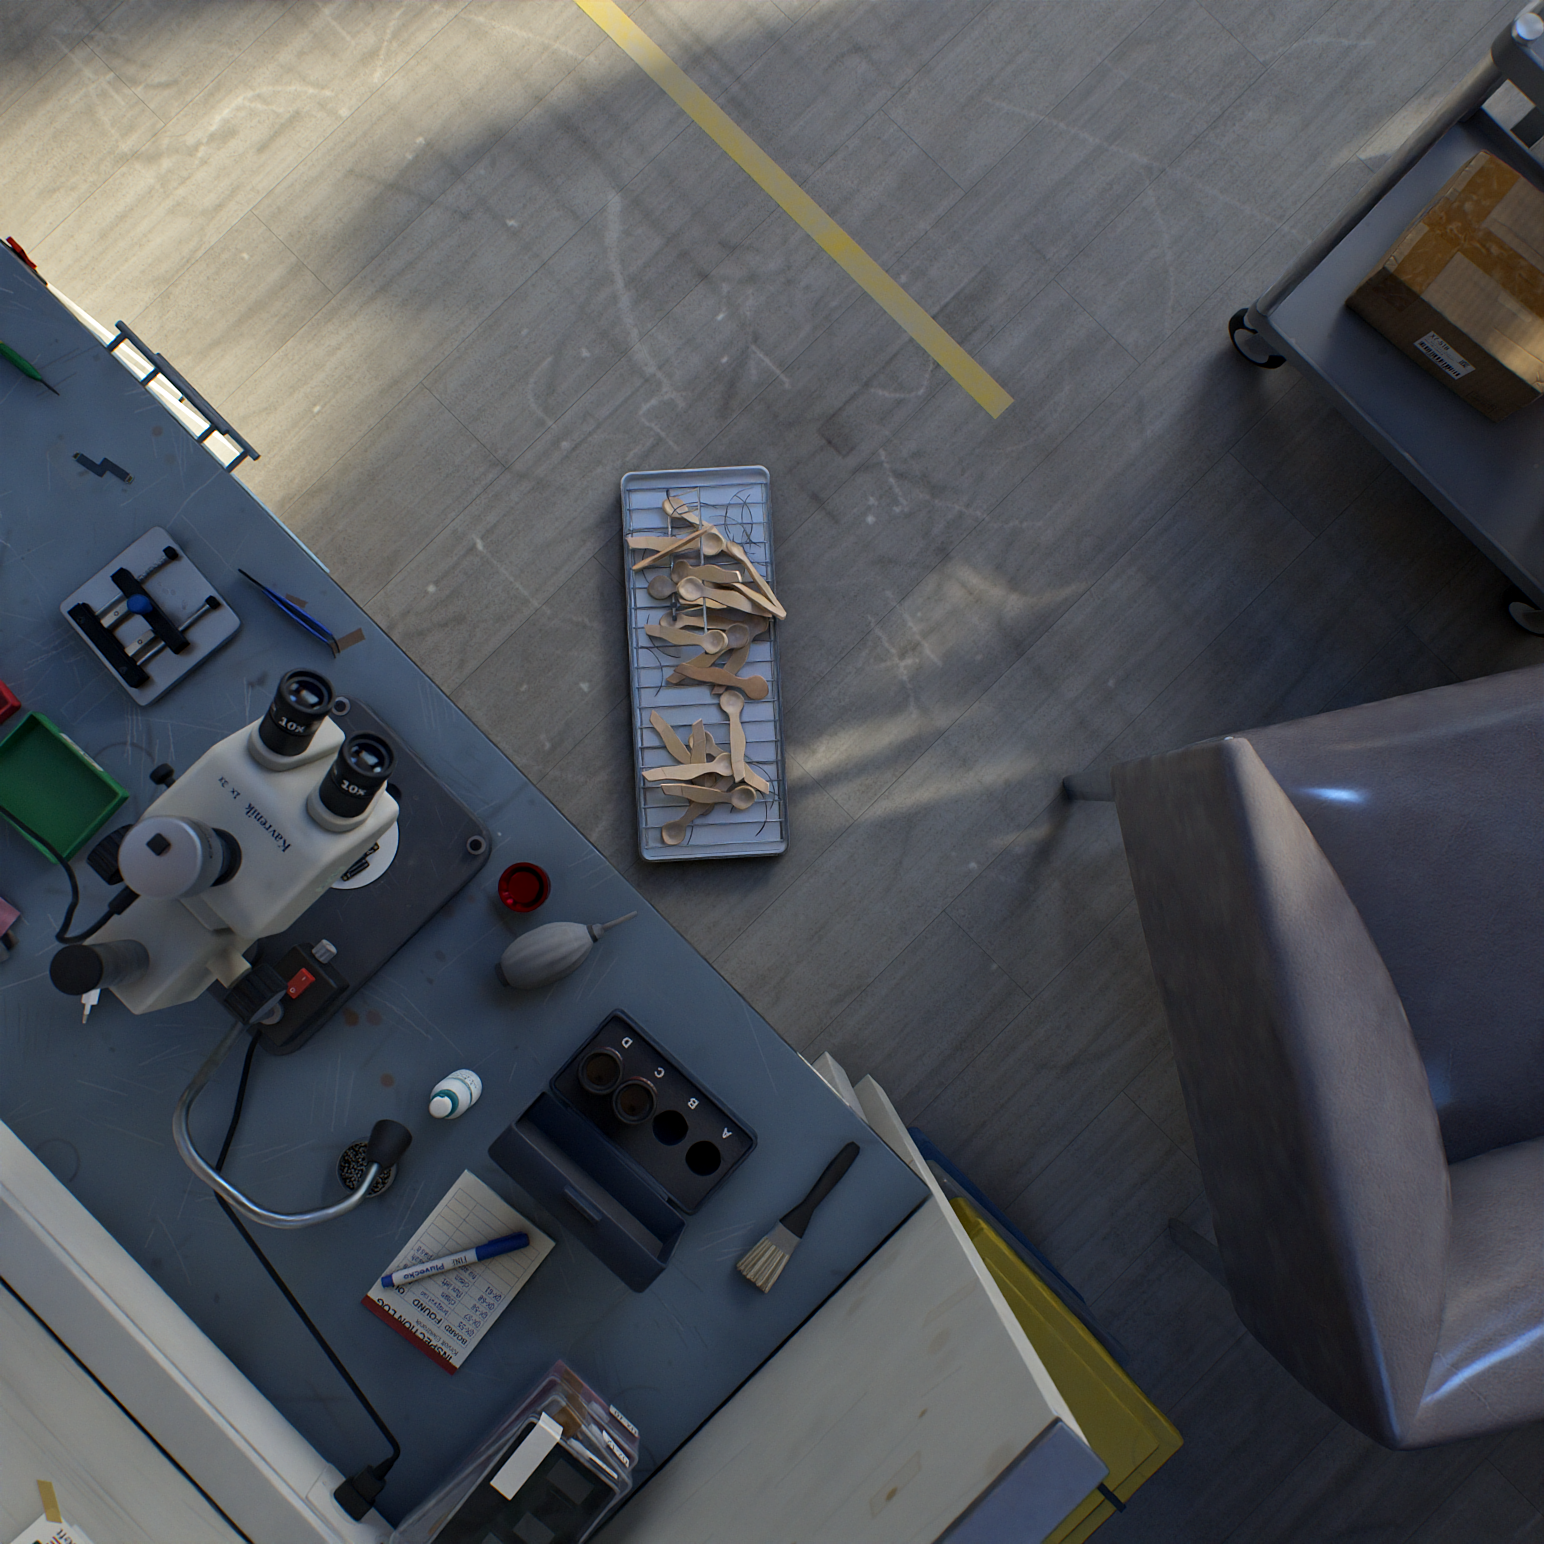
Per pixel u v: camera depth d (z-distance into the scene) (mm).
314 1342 1315
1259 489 2133
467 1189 1317
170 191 2148
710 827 2098
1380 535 2130
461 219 2148
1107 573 2125
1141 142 2160
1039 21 2169
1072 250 2151
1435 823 1615
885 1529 858
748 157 2155
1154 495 2131
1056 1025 2089
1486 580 2127
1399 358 1990
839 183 2154
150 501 1356
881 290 2145
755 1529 1020
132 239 2144
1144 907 1756
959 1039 2087
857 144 2157
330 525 2123
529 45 2163
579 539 2123
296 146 2153
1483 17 2173
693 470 2100
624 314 2142
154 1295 1291
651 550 2119
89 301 2139
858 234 2150
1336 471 2135
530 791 1343
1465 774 1629
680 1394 1315
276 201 2148
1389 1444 1360
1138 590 2124
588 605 2118
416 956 1335
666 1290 1320
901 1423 966
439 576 2119
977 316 2144
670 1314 1318
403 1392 1313
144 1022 1330
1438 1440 1352
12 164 2149
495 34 2164
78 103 2154
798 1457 1066
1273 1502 2055
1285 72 2167
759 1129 1328
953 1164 2022
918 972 2092
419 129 2155
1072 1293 1804
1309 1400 2063
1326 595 2125
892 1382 1037
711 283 2145
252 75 2158
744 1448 1179
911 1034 2087
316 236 2146
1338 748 1657
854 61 2164
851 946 2094
